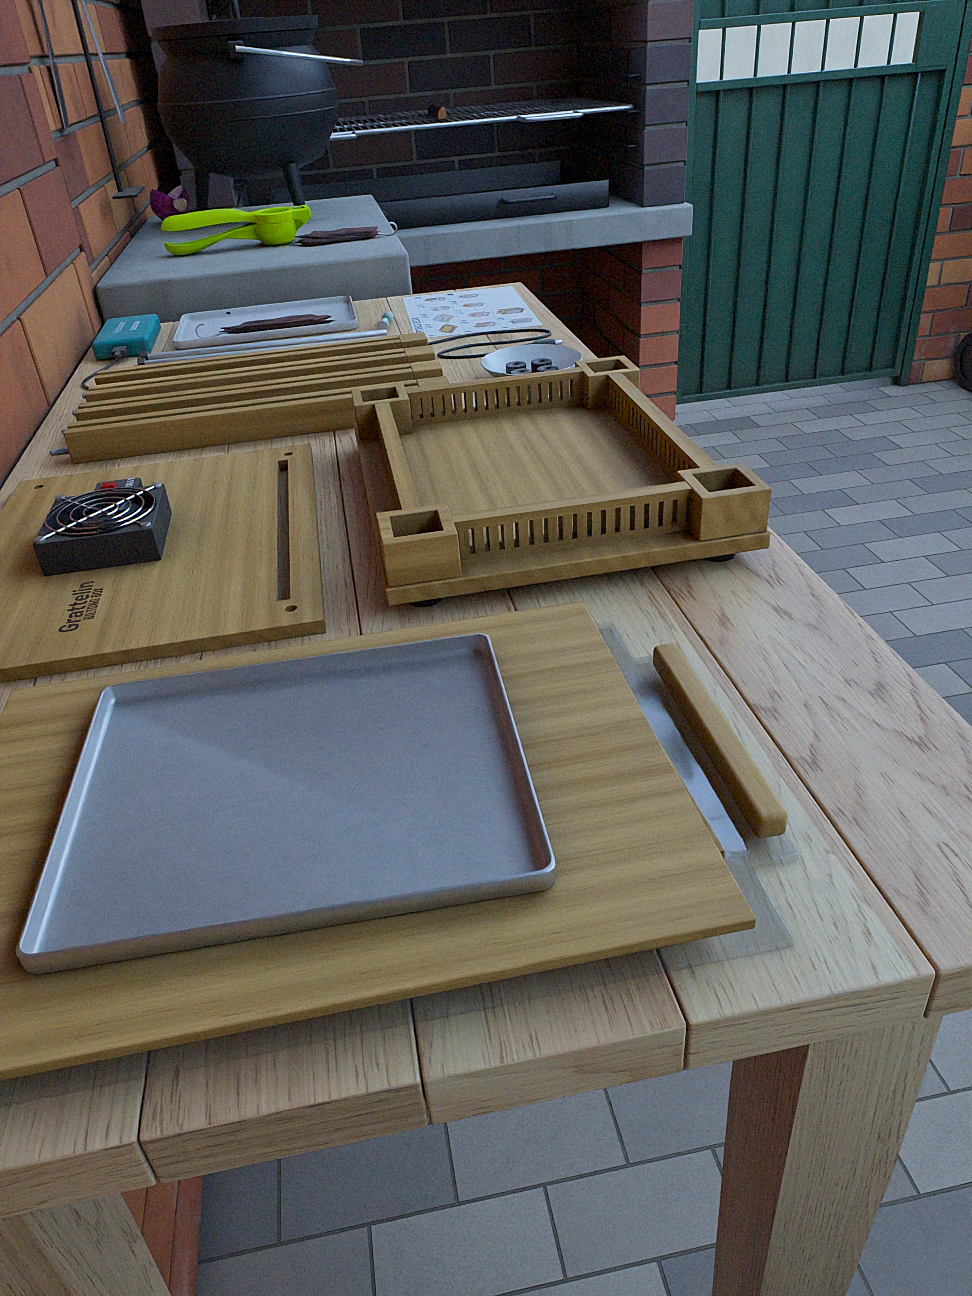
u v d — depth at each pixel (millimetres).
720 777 449
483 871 376
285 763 441
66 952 345
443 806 409
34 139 1126
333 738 454
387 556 565
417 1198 1117
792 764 454
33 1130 324
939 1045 1234
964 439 2890
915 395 3235
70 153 1293
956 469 2713
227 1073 337
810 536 2434
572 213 2210
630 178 2263
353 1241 1082
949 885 385
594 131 2474
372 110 2487
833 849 406
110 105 1634
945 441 2887
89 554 649
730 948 367
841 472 2750
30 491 785
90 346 1260
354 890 372
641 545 600
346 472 798
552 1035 341
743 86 2716
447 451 758
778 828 403
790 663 522
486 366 963
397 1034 345
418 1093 333
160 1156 325
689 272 2998
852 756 455
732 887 363
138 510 668
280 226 1420
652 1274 1032
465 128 2550
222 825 409
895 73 2771
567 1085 347
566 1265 1046
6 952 361
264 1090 330
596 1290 1023
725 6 2607
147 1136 320
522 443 761
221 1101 328
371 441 788
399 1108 336
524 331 1126
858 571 2268
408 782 424
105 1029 329
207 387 952
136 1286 540
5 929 370
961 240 3075
